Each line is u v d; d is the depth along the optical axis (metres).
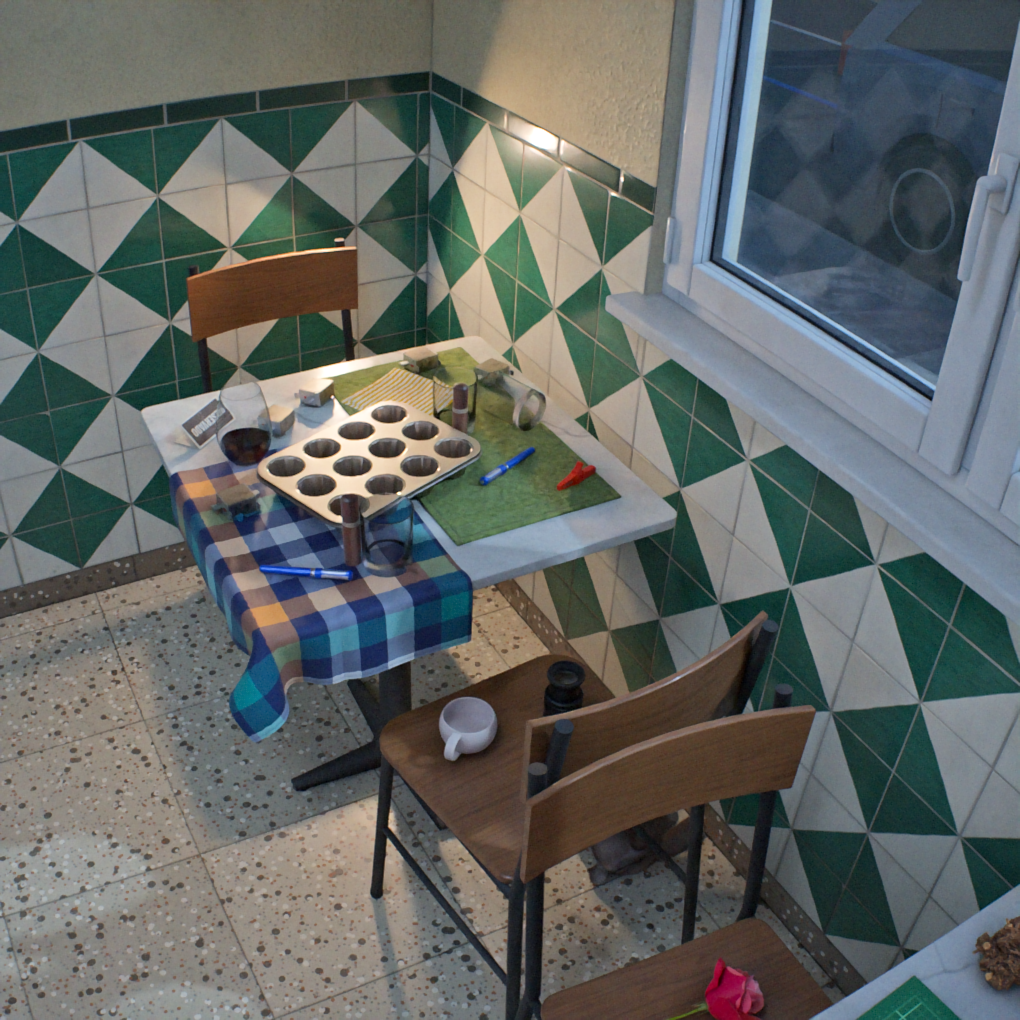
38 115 2.035
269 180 2.364
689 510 1.967
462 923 1.737
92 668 2.477
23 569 2.557
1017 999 1.085
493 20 2.119
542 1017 1.375
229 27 2.134
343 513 1.607
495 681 1.889
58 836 2.078
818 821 1.840
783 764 1.383
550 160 2.074
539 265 2.213
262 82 2.235
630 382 2.032
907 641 1.552
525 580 2.639
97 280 2.287
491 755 1.751
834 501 1.623
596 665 2.428
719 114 1.668
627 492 1.855
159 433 1.938
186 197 2.289
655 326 1.827
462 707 1.786
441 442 1.857
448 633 1.674
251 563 1.653
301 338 2.619
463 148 2.368
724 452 1.835
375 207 2.529
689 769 1.336
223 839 2.112
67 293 2.266
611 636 2.336
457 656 2.587
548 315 2.232
